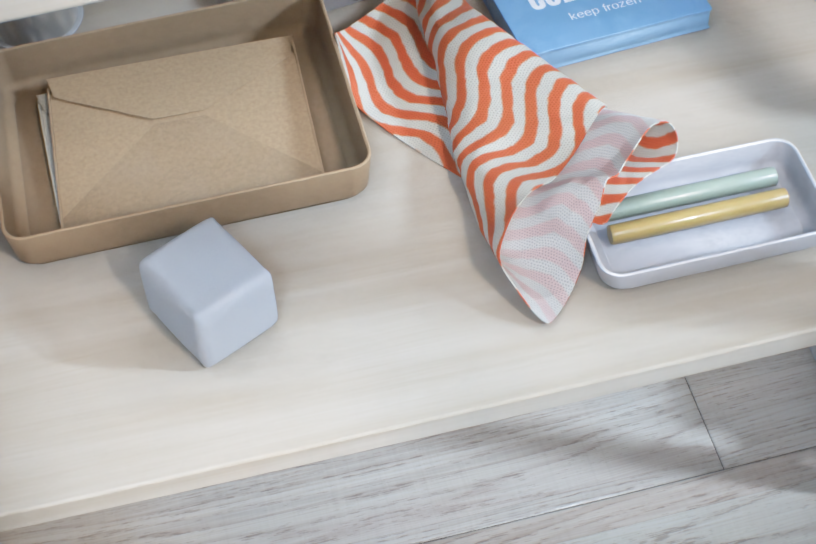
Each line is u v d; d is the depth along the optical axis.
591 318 0.823
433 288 0.838
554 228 0.844
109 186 0.879
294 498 1.225
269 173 0.882
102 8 0.982
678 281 0.836
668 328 0.817
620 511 1.208
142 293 0.843
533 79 0.891
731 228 0.854
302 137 0.896
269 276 0.795
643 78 0.928
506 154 0.867
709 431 1.250
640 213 0.854
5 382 0.810
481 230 0.847
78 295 0.843
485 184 0.849
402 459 1.244
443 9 0.929
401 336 0.820
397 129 0.907
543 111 0.881
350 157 0.893
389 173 0.889
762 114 0.908
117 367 0.814
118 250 0.861
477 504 1.217
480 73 0.896
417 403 0.794
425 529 1.205
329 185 0.858
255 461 0.779
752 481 1.220
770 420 1.254
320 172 0.881
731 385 1.276
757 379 1.279
